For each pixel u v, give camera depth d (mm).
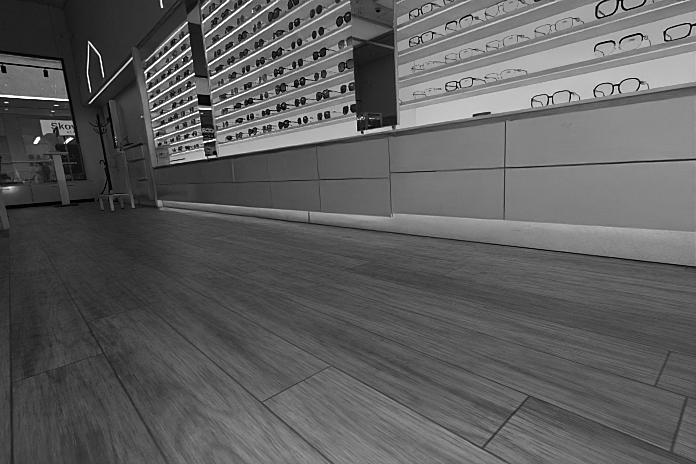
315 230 2284
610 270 1162
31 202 7051
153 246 2087
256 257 1650
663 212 1126
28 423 592
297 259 1564
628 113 1148
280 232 2292
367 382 641
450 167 1634
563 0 1314
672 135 1083
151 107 4863
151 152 4926
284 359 738
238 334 867
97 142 8318
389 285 1150
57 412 615
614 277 1096
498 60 1593
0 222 3421
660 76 1254
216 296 1151
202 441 525
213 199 3622
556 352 701
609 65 1298
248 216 3268
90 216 4265
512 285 1081
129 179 5962
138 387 673
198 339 854
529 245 1495
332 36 2198
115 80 6196
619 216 1208
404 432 517
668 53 1190
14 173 7308
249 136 3047
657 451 460
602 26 1252
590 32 1306
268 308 1020
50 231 3083
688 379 598
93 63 6605
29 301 1224
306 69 2430
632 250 1247
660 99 1123
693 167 1061
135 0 4412
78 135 8078
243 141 3338
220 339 847
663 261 1192
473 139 1533
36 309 1139
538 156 1359
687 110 1051
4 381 726
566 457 458
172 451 510
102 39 5857
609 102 1215
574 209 1301
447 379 636
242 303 1073
